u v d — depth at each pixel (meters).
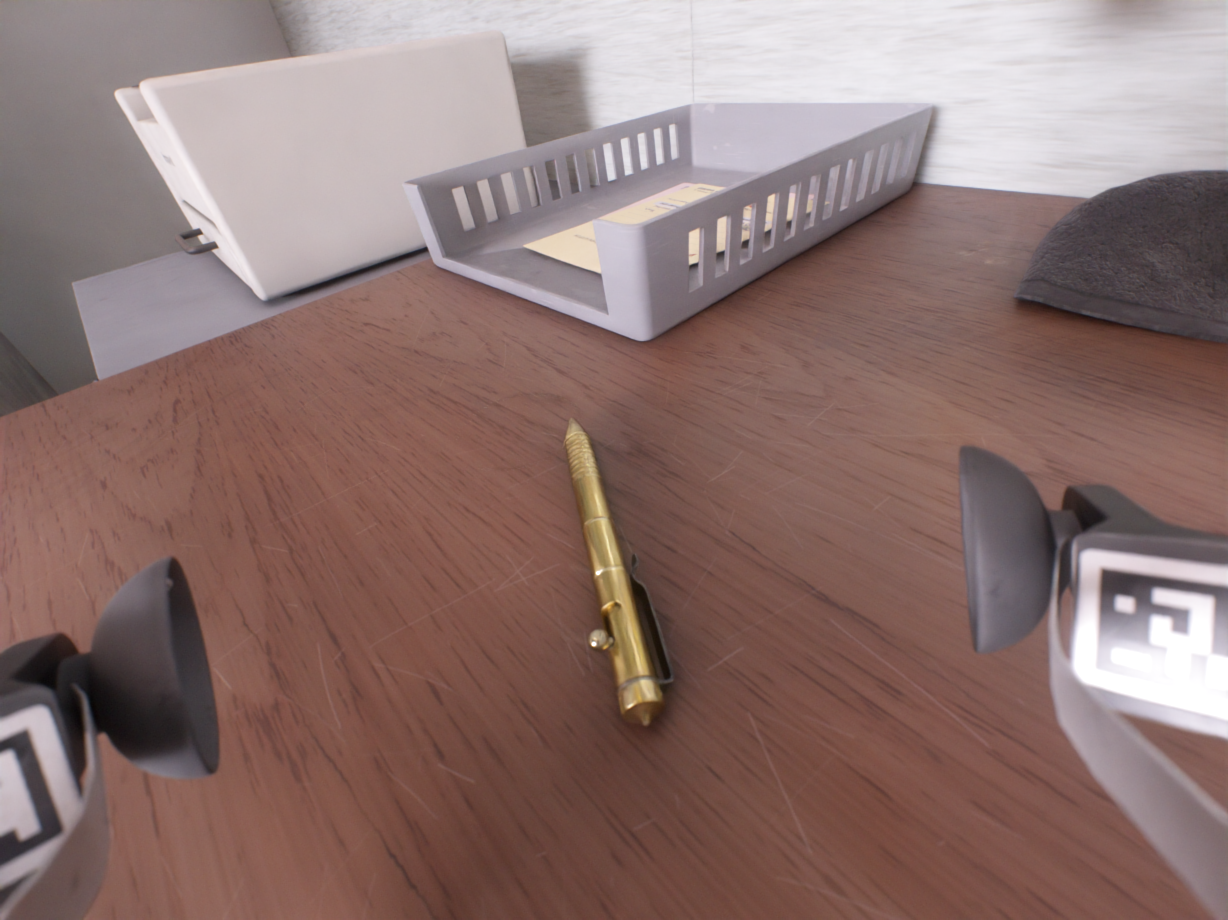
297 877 0.118
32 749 0.063
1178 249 0.251
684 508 0.194
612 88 0.667
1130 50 0.349
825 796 0.119
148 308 0.569
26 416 0.312
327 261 0.538
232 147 0.452
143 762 0.082
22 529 0.228
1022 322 0.269
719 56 0.550
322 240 0.527
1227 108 0.332
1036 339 0.255
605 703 0.141
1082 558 0.071
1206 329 0.238
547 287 0.365
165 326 0.519
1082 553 0.072
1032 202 0.404
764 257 0.337
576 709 0.141
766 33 0.506
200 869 0.121
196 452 0.260
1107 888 0.102
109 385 0.332
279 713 0.149
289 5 1.174
